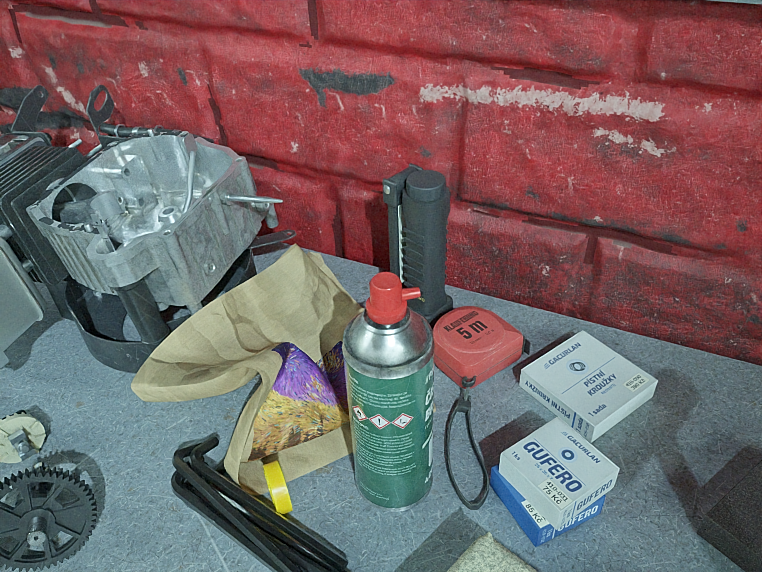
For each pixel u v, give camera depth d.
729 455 0.555
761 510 0.488
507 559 0.430
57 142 0.941
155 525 0.529
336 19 0.638
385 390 0.438
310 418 0.570
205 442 0.555
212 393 0.524
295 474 0.557
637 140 0.585
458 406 0.598
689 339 0.678
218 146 0.640
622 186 0.611
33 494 0.507
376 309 0.424
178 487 0.521
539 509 0.492
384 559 0.499
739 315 0.635
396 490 0.509
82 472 0.572
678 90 0.551
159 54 0.765
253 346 0.621
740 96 0.533
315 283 0.673
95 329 0.707
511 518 0.520
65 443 0.597
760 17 0.488
